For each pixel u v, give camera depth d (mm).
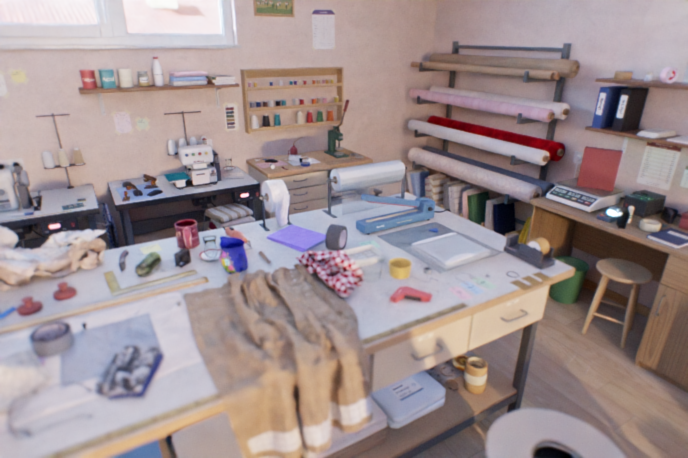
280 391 1174
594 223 2620
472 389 2024
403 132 4504
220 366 1231
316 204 3641
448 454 2037
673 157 2744
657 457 2033
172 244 1964
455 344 1581
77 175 3162
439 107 4422
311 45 3708
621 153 2729
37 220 2623
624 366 2597
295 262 1818
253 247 1943
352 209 2384
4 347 1307
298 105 3729
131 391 1127
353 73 3993
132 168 3330
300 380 1191
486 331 1654
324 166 3555
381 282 1676
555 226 3194
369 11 3868
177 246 1929
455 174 3857
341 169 2247
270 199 2068
